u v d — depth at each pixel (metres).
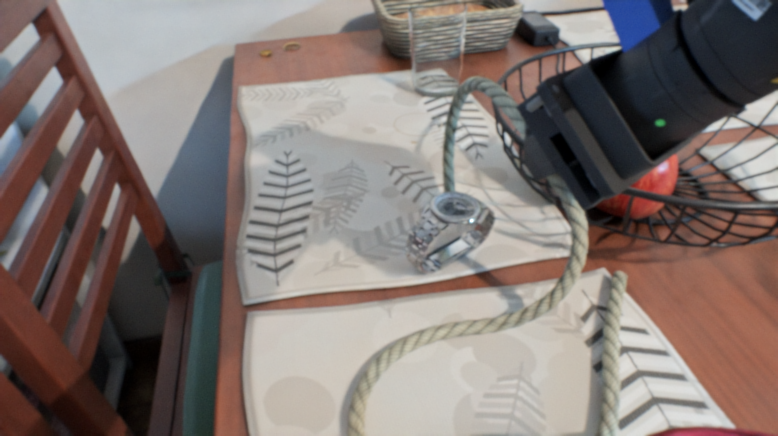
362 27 0.979
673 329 0.404
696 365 0.379
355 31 0.981
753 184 0.540
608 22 0.926
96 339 0.572
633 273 0.452
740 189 0.540
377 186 0.561
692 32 0.256
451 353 0.391
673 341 0.395
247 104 0.718
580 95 0.287
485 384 0.370
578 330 0.403
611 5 0.294
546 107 0.291
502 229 0.498
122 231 0.701
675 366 0.375
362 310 0.425
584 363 0.380
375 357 0.390
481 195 0.541
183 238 1.164
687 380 0.365
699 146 0.606
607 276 0.445
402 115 0.683
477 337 0.401
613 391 0.350
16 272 0.468
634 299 0.429
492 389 0.367
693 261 0.461
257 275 0.460
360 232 0.502
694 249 0.473
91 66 0.927
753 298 0.426
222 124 1.033
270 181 0.572
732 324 0.406
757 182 0.542
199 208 1.129
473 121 0.661
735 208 0.368
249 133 0.653
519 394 0.363
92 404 0.523
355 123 0.670
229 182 0.579
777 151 0.586
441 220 0.429
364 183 0.566
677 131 0.282
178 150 1.046
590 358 0.383
